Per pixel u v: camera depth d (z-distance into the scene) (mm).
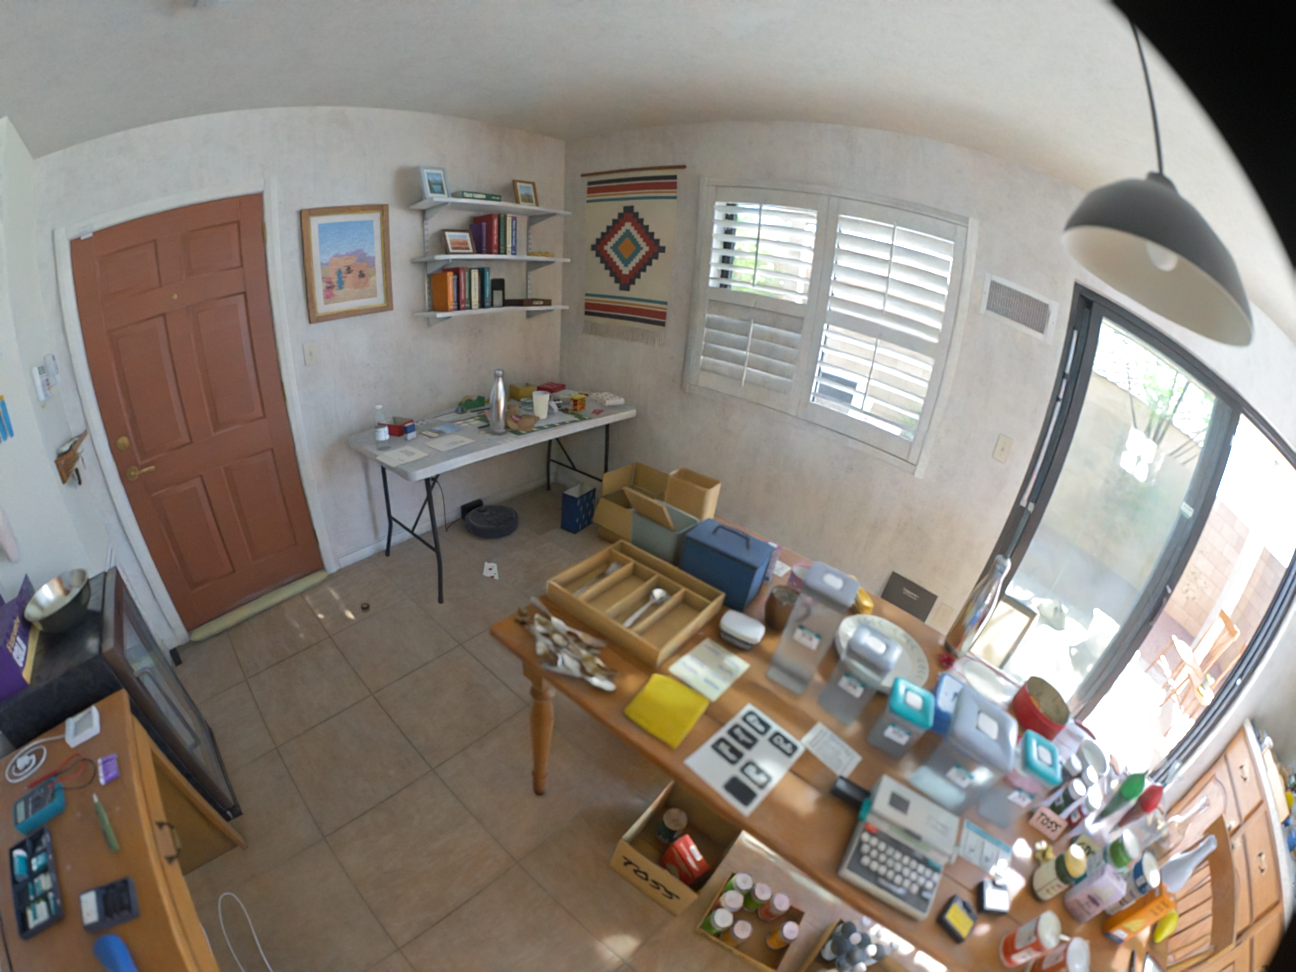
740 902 1060
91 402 1213
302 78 872
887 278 1277
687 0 519
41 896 380
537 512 3077
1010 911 415
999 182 697
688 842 1164
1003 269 904
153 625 1832
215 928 983
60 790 557
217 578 2025
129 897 455
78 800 569
